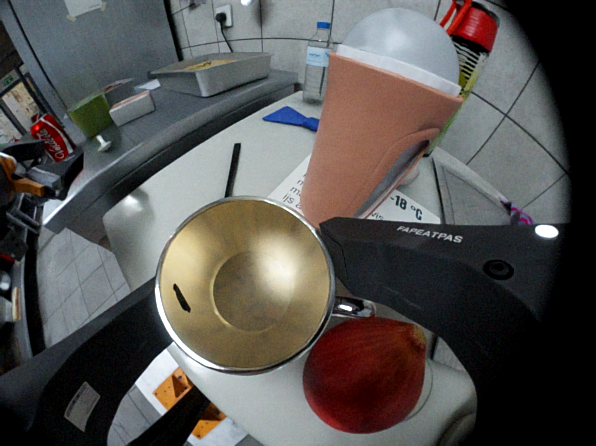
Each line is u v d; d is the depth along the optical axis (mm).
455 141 236
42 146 137
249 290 128
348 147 78
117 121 289
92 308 802
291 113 302
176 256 75
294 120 283
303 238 78
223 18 426
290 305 116
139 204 199
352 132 71
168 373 322
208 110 291
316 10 274
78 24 288
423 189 171
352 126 70
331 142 88
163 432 106
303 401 72
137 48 537
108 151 236
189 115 272
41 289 839
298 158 224
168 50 646
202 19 492
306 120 266
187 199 197
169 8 518
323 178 108
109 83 546
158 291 56
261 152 239
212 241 106
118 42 459
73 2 211
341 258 51
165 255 66
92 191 203
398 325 52
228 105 319
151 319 51
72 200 181
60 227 177
